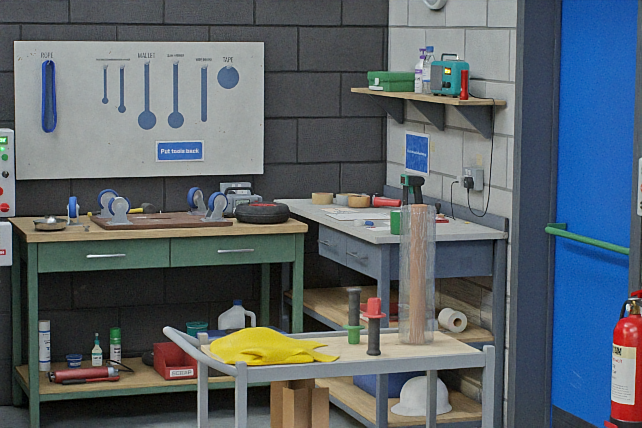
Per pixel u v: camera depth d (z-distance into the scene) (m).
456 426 6.572
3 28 7.141
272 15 7.554
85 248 6.804
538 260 6.466
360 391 7.030
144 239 6.886
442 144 7.170
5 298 7.292
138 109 7.360
